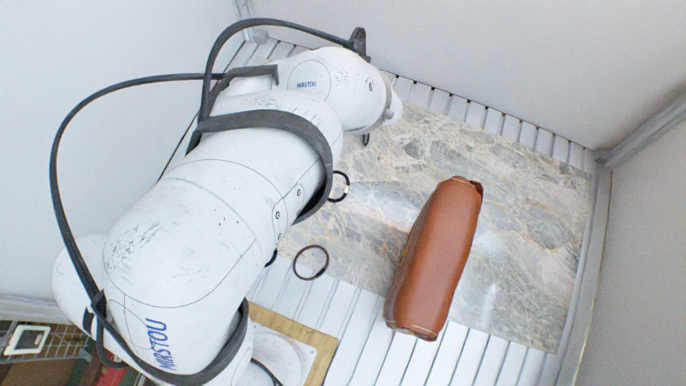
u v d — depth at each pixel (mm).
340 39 321
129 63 568
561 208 741
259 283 711
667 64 493
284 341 577
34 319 478
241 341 222
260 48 896
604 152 760
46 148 457
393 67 843
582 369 608
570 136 788
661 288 478
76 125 503
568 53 591
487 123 815
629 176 689
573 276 689
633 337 501
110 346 220
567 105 707
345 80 302
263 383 395
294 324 657
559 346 642
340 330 679
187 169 192
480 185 559
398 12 684
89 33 459
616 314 576
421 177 768
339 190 760
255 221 193
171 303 152
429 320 483
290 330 653
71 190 534
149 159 722
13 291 455
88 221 597
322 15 770
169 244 156
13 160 405
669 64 491
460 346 663
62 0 391
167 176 193
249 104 247
